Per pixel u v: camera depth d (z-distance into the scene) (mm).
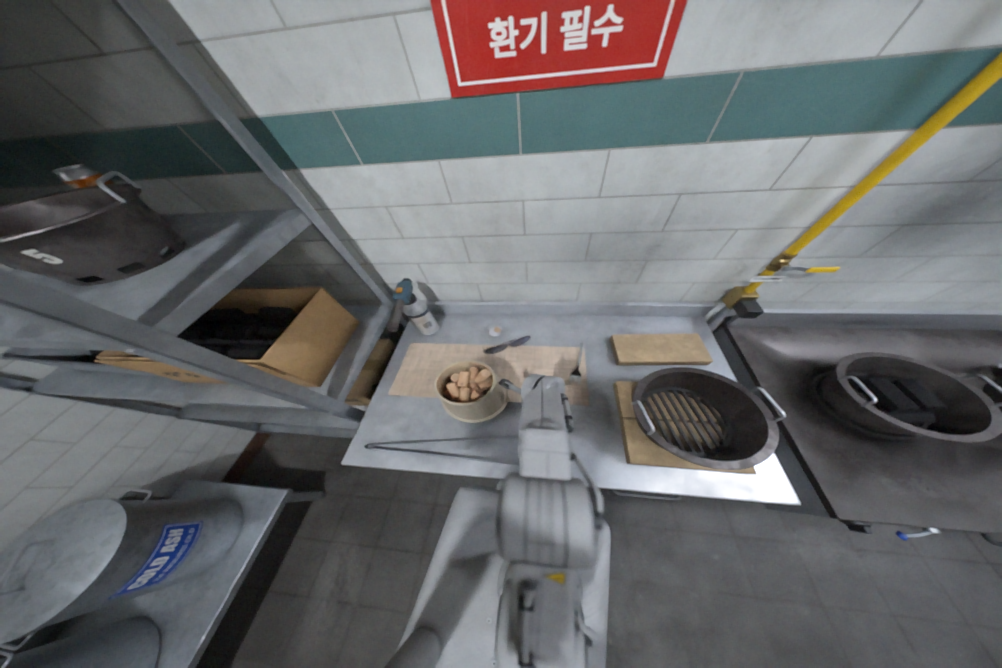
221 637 1008
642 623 944
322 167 544
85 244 384
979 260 618
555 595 219
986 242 576
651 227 608
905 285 704
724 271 711
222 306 817
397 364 824
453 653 383
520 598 222
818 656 866
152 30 339
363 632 986
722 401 589
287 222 535
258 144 467
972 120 401
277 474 1385
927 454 577
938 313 718
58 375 812
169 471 1116
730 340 832
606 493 1210
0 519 766
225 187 603
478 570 440
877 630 891
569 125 446
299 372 640
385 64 396
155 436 1072
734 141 448
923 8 315
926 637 873
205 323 752
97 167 584
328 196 603
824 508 551
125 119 492
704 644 901
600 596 411
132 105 471
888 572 976
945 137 421
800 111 407
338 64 401
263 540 988
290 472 1387
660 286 783
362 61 396
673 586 998
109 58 416
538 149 483
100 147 543
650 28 343
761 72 373
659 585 1003
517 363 788
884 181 485
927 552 1001
